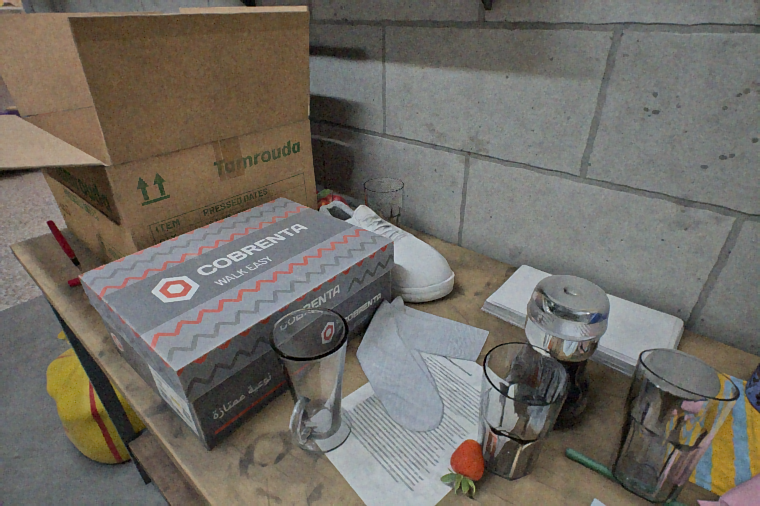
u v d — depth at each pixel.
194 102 0.605
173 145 0.613
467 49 0.695
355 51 0.851
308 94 0.772
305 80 0.735
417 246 0.703
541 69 0.632
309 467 0.454
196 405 0.436
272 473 0.449
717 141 0.529
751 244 0.548
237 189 0.723
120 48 0.505
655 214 0.608
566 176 0.671
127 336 0.486
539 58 0.627
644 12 0.526
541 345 0.449
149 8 1.322
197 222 0.687
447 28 0.703
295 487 0.435
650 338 0.589
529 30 0.621
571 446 0.472
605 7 0.550
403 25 0.755
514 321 0.651
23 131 0.682
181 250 0.596
